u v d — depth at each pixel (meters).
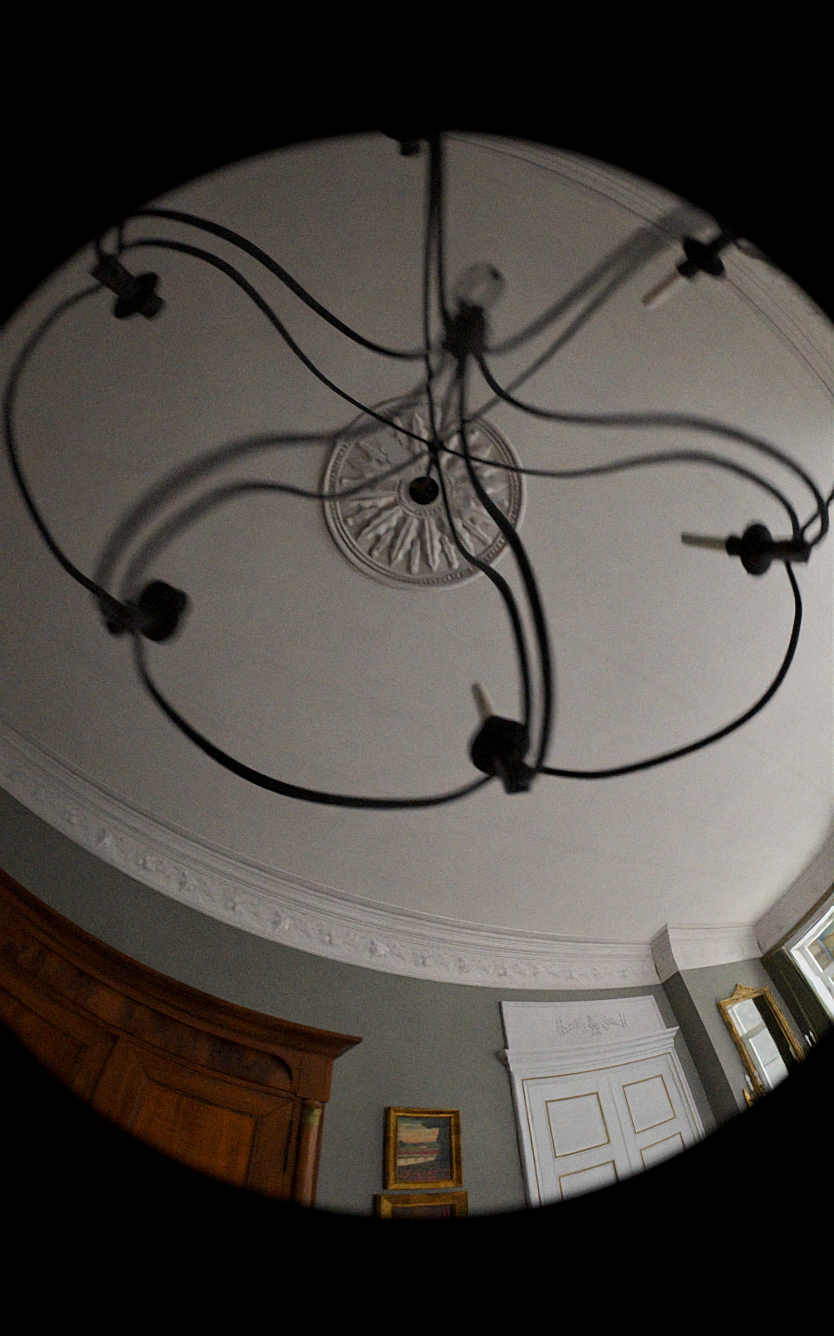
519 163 0.788
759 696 1.883
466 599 1.689
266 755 1.947
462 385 0.299
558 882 2.329
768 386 1.221
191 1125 0.556
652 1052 1.762
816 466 1.355
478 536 1.585
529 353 1.298
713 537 0.404
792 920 2.631
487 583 1.665
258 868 2.235
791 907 2.716
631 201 0.808
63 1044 0.551
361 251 1.084
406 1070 1.479
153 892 1.862
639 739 1.950
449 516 0.637
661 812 2.151
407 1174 0.832
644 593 1.675
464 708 1.864
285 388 1.345
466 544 1.593
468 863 2.226
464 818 2.096
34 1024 0.532
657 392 1.325
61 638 1.697
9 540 1.459
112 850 1.897
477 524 1.574
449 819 2.096
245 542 1.581
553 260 1.087
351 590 1.669
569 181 0.820
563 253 1.064
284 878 2.262
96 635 1.701
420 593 1.678
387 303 1.208
